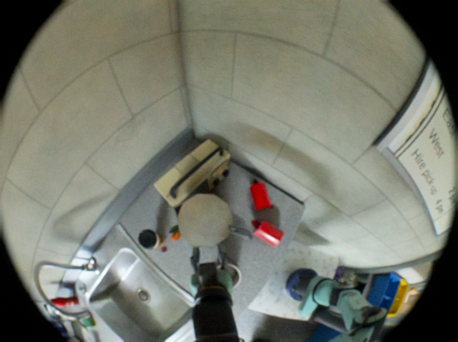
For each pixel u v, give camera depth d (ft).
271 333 2.235
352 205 1.176
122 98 0.927
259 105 1.164
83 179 0.896
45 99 0.290
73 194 0.817
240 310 1.036
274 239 1.324
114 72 0.714
